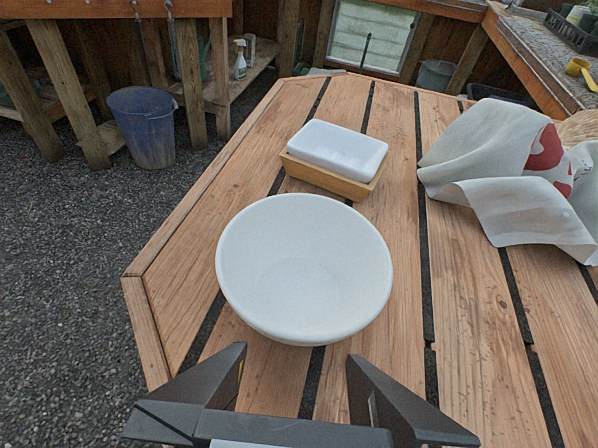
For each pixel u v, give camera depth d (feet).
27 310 3.404
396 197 1.343
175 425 0.267
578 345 0.954
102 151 4.906
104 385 2.997
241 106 7.224
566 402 0.829
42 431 2.714
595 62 3.571
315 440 0.256
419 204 1.333
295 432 0.259
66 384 2.973
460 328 0.943
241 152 1.423
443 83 6.960
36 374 2.994
